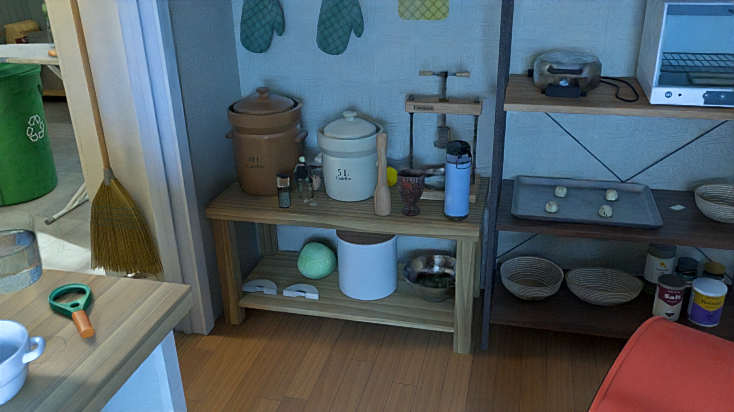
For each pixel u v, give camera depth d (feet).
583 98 6.453
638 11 6.970
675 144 7.440
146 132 7.011
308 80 8.202
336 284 8.405
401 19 7.420
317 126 8.432
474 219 7.018
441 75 7.133
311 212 7.289
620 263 8.194
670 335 3.717
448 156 6.729
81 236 10.590
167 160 7.093
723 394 3.260
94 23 7.366
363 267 7.848
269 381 7.175
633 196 7.450
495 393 6.905
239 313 8.139
